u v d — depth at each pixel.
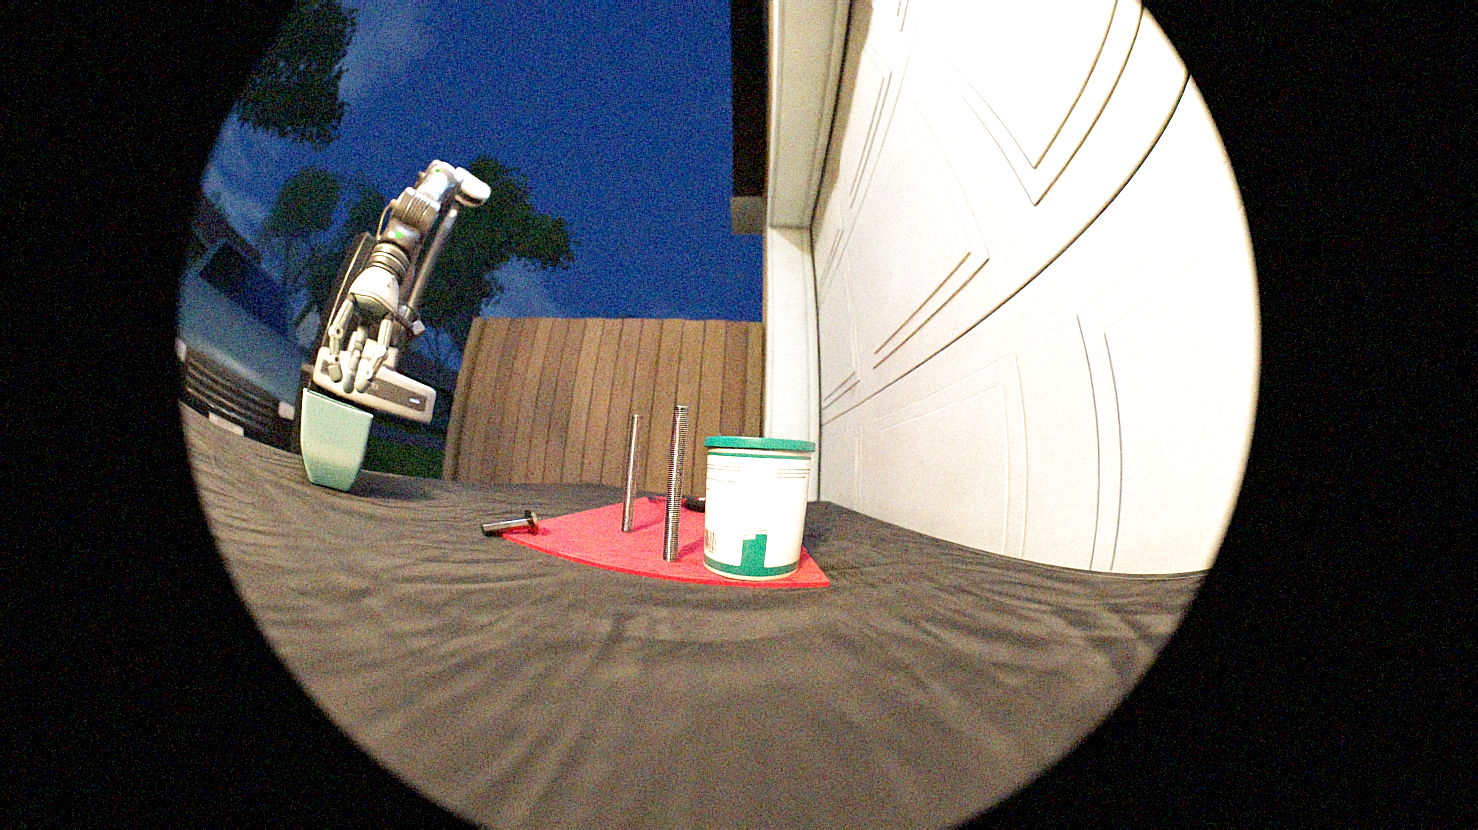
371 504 0.180
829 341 1.283
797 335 1.538
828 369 1.281
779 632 0.152
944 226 0.442
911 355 0.593
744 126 2.713
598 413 2.051
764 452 0.274
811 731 0.060
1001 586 0.144
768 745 0.054
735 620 0.170
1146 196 0.081
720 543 0.261
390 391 0.431
